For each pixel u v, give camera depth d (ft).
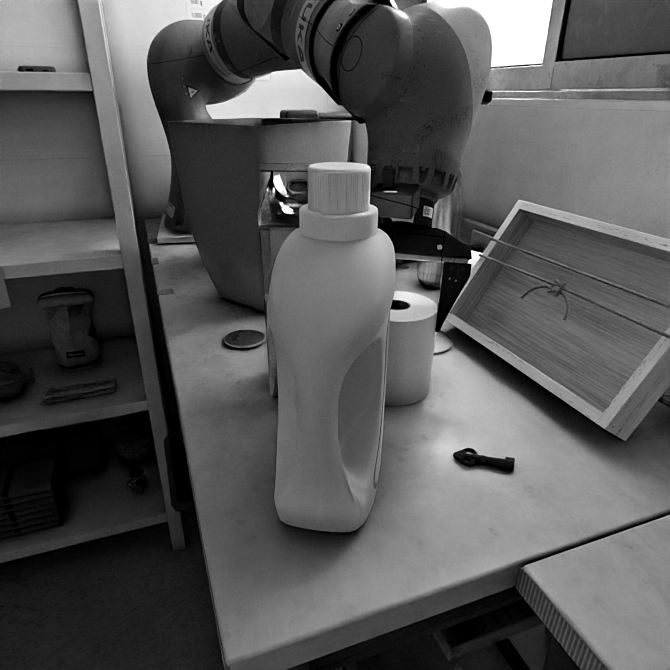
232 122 2.755
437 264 2.926
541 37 3.240
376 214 1.241
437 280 2.969
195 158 2.423
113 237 3.931
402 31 1.560
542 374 1.885
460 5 1.682
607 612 1.132
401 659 3.815
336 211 1.199
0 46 3.873
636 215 2.300
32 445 4.725
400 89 1.624
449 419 1.803
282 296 1.148
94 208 4.546
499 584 1.259
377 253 1.198
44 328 4.810
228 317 2.616
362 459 1.317
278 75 4.629
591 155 2.479
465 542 1.307
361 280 1.143
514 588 1.670
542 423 1.784
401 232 1.826
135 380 4.290
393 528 1.348
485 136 3.193
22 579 4.424
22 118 4.100
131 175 4.542
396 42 1.554
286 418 1.355
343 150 2.565
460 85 1.653
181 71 3.527
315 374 1.094
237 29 2.955
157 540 4.819
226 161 2.294
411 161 1.695
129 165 4.504
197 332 2.449
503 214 3.140
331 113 3.933
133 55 4.188
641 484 1.506
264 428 1.748
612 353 1.829
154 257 3.569
